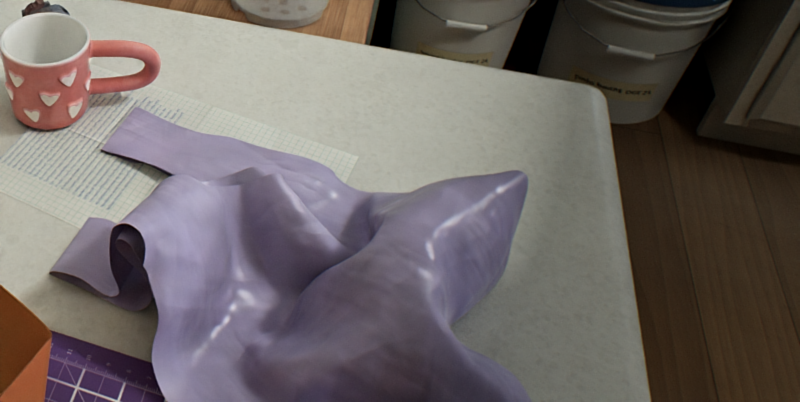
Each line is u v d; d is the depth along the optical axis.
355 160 0.617
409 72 0.696
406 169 0.607
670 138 1.784
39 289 0.543
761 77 1.592
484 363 0.436
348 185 0.594
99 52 0.650
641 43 1.693
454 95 0.669
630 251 1.557
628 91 1.769
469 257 0.459
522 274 0.527
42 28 0.681
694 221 1.603
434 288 0.436
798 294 1.460
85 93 0.661
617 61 1.739
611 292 0.512
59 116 0.654
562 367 0.475
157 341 0.473
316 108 0.667
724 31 1.759
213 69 0.717
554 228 0.555
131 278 0.544
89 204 0.600
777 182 1.667
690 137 1.783
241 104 0.677
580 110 0.644
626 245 0.546
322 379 0.448
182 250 0.483
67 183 0.619
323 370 0.448
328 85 0.689
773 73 1.571
